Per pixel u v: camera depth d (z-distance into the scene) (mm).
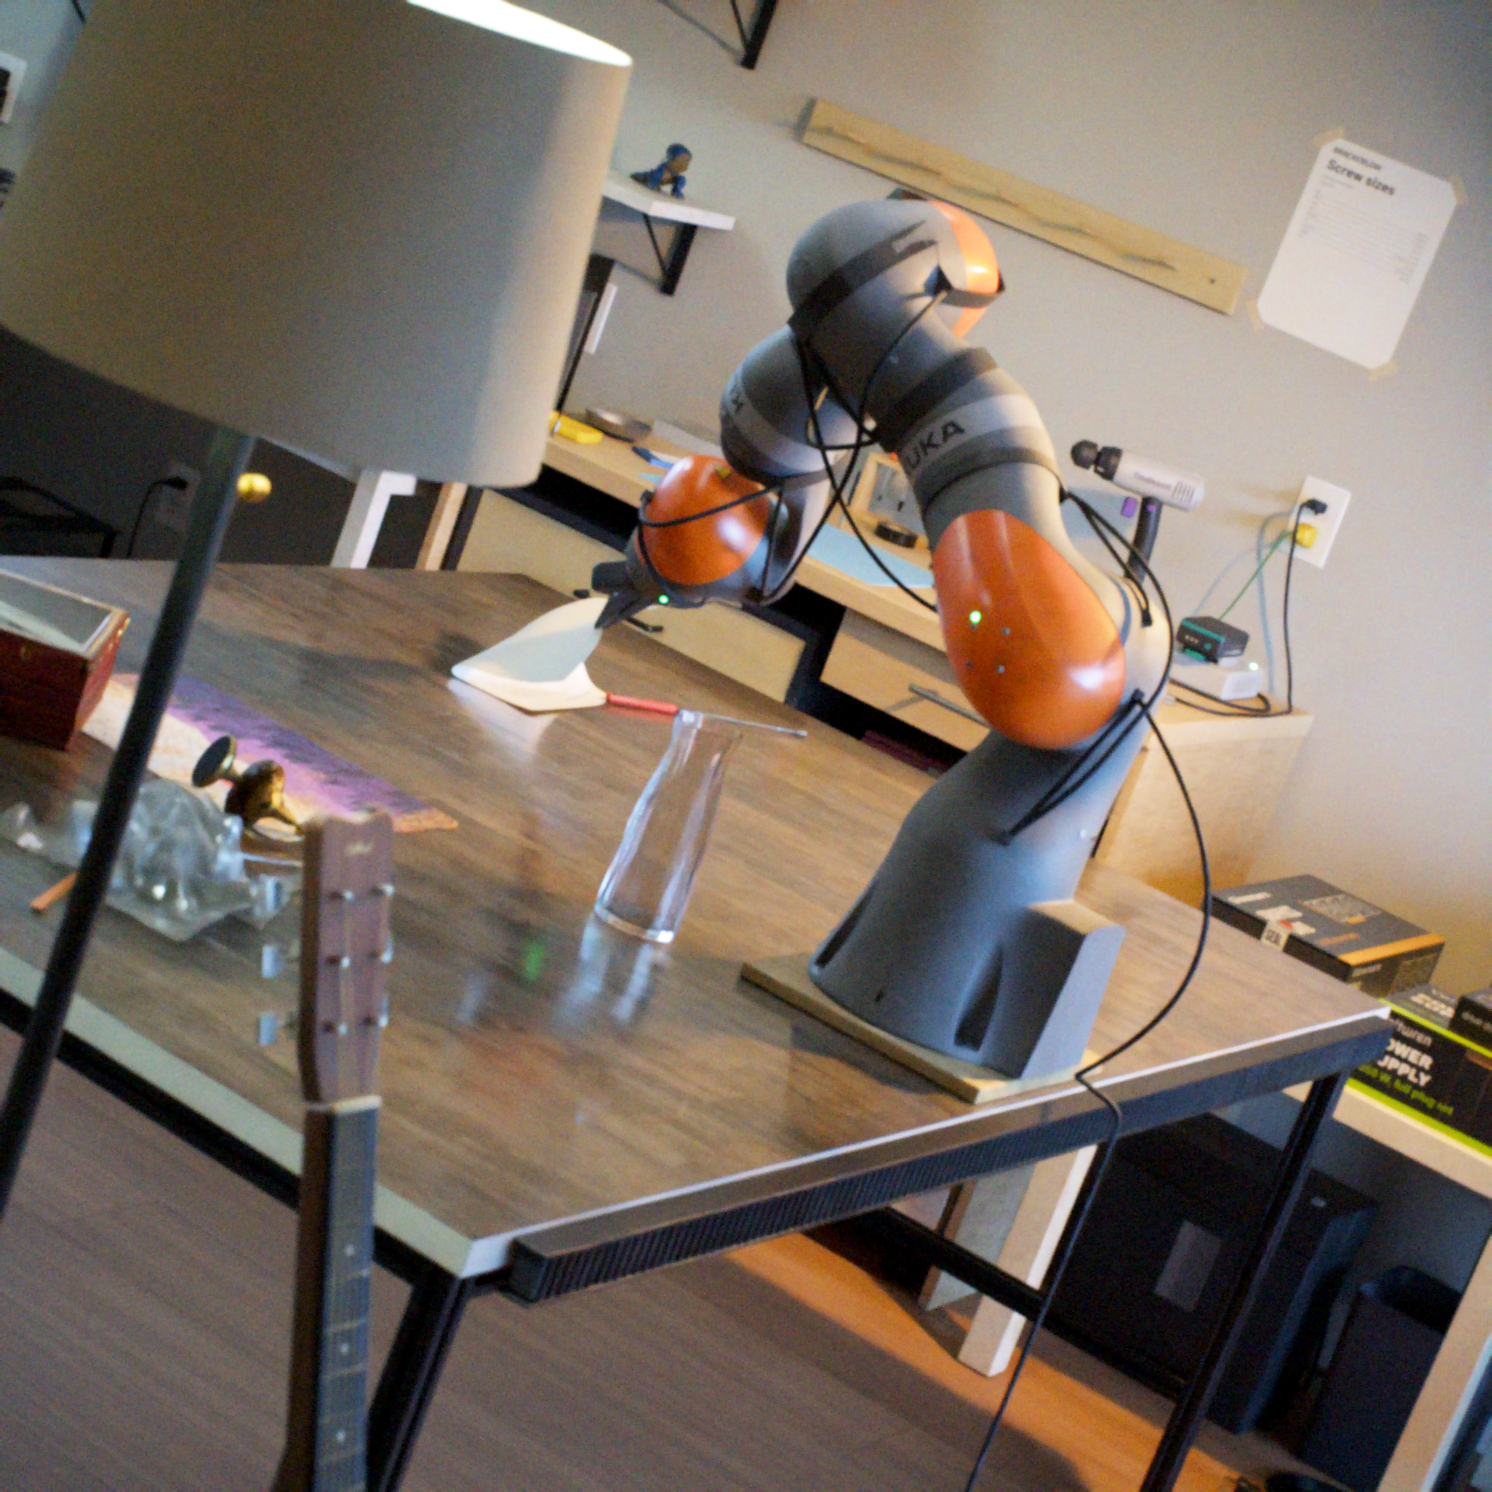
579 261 2013
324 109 1867
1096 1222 4635
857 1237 4750
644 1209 2549
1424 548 4793
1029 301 5079
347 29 1862
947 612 3089
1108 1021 3467
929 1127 2958
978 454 3138
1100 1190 4967
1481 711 4760
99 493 5961
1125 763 3164
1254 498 4915
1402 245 4793
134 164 1892
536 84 1911
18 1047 4342
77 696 3090
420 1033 2731
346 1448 2109
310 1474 2084
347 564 4901
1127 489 4807
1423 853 4807
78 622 3181
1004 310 5100
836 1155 2811
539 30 2129
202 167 1877
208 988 2659
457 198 1901
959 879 3112
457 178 1897
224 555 5830
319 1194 2079
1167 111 4962
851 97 5214
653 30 5383
